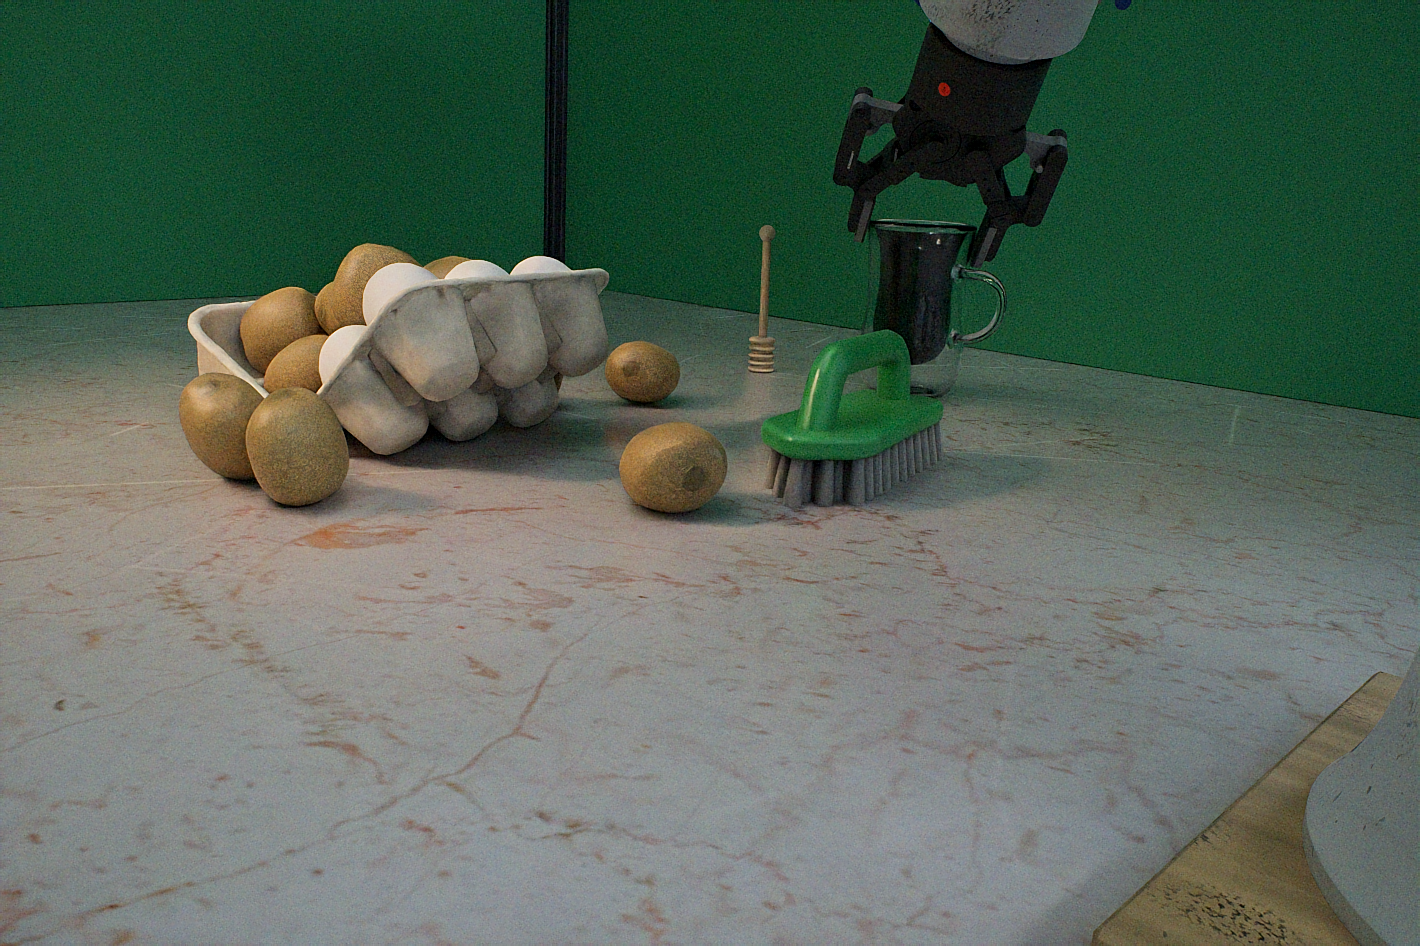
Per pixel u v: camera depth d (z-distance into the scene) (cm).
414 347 54.3
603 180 140.0
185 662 35.3
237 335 66.6
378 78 126.3
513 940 23.5
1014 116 69.0
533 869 25.9
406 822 27.4
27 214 104.9
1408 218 82.6
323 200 124.6
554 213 144.4
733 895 25.3
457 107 133.9
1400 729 24.1
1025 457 66.6
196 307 110.9
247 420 52.4
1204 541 52.3
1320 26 84.7
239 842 26.3
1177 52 91.9
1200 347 94.0
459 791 28.9
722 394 80.8
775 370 91.5
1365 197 84.3
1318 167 86.1
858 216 79.1
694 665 36.8
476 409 61.4
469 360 55.3
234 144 116.7
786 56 118.4
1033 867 26.8
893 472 59.0
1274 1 86.5
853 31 112.4
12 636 36.5
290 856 25.9
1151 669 38.2
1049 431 73.9
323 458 49.8
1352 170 84.6
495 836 27.0
